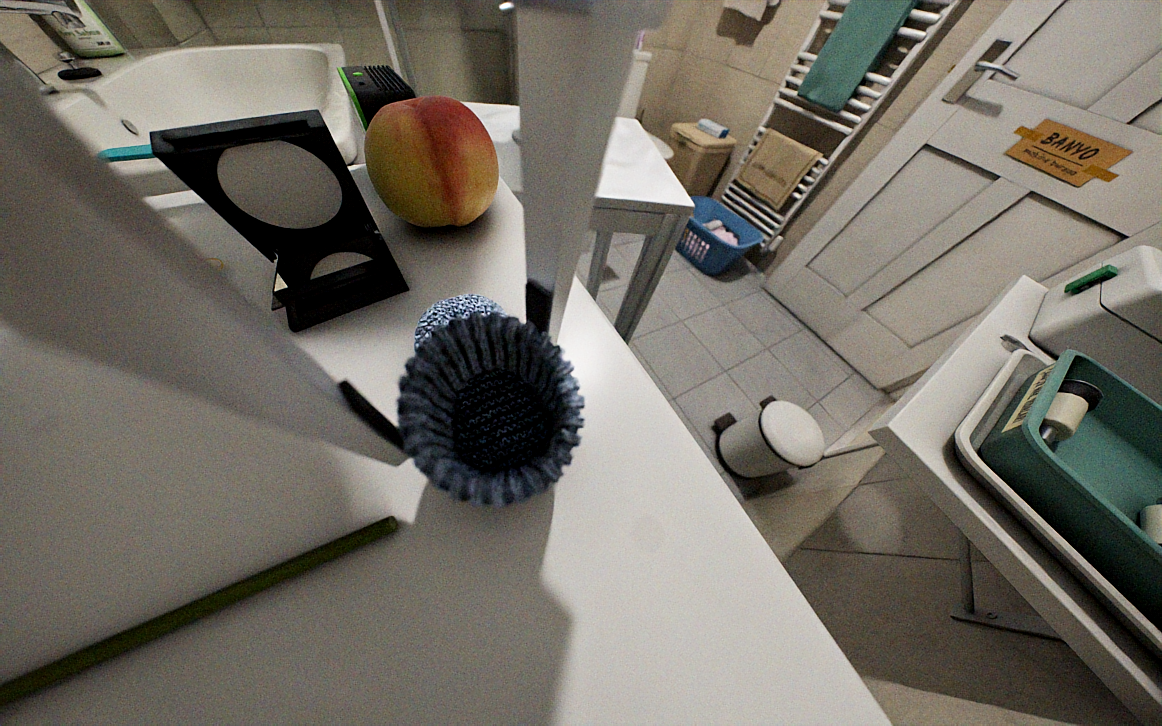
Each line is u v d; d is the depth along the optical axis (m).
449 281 0.166
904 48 0.869
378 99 0.159
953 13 0.754
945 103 0.775
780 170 1.299
